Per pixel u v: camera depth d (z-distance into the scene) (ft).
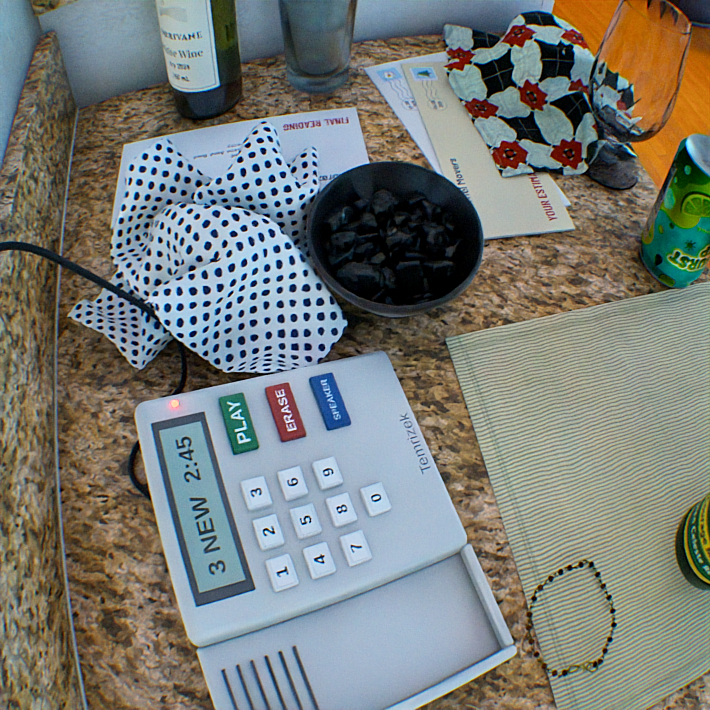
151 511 1.152
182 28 1.462
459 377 1.353
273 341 1.311
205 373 1.321
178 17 1.432
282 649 0.930
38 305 1.240
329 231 1.357
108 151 1.679
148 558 1.103
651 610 1.103
